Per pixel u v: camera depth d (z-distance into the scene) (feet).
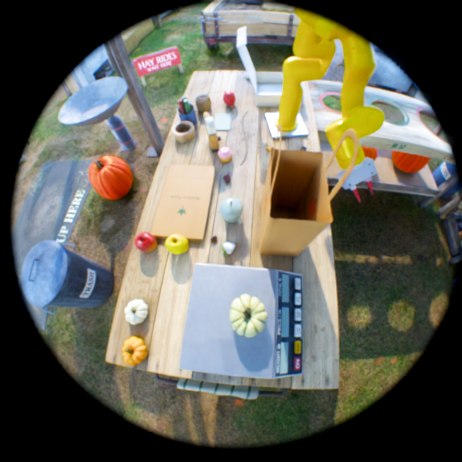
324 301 2.074
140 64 7.245
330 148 5.158
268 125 3.166
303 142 3.024
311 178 1.957
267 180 1.867
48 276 2.975
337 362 1.819
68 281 3.171
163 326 2.012
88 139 6.797
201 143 3.065
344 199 5.423
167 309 2.083
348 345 3.948
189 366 1.570
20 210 5.627
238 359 1.588
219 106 3.442
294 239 1.766
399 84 6.911
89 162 6.289
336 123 1.648
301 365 1.744
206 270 1.908
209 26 6.322
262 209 2.310
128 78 3.898
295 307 1.926
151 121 5.099
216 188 2.707
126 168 5.263
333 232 5.022
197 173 2.744
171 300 2.122
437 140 3.278
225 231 2.441
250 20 6.040
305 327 1.975
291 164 1.837
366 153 4.445
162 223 2.440
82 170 6.161
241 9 8.652
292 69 2.225
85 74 7.491
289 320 1.844
